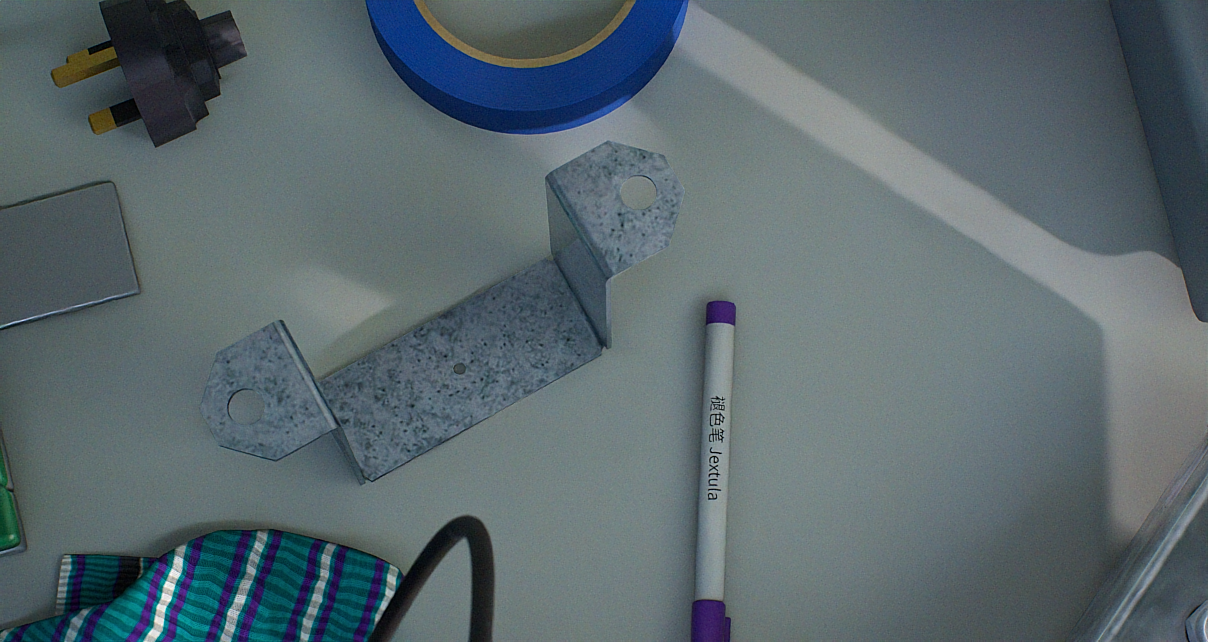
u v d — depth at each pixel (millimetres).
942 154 999
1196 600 900
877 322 985
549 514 970
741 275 989
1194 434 975
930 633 959
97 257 989
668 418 978
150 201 998
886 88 1005
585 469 974
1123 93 1004
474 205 996
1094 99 1003
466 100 979
